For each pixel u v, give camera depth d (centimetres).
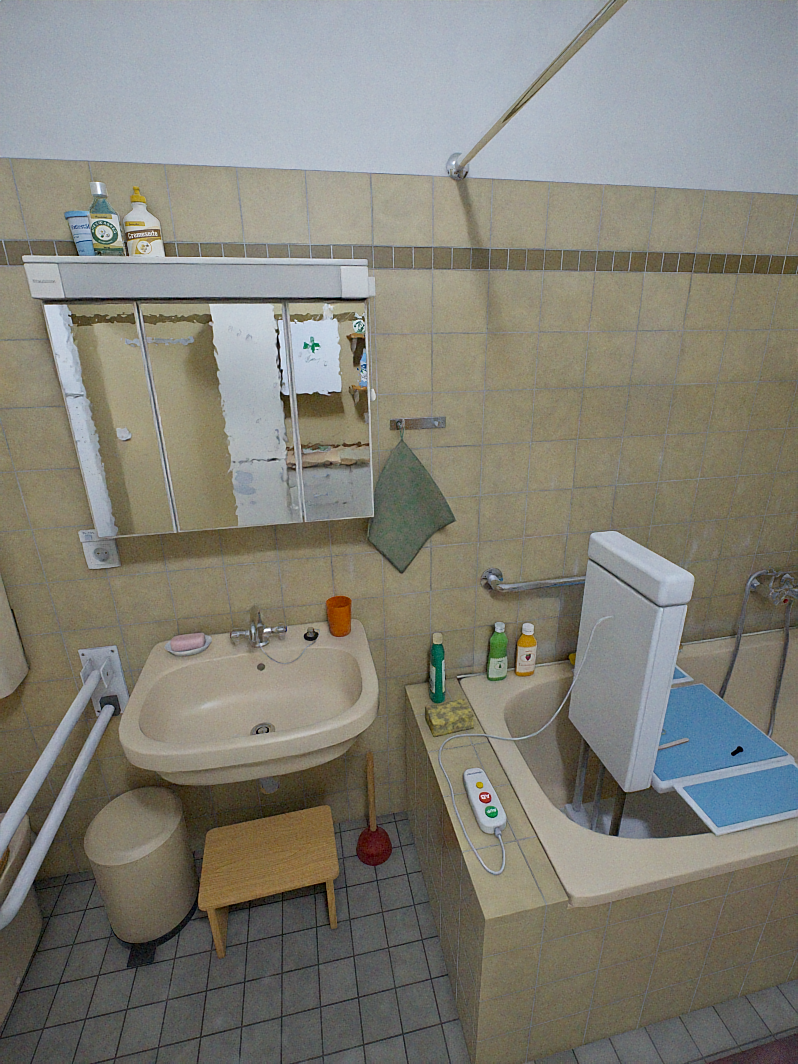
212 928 137.3
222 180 111.1
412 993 133.7
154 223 106.6
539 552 160.6
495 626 161.8
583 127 122.2
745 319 147.8
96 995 134.1
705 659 181.1
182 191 110.3
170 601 141.3
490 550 156.7
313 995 133.6
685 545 171.6
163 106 104.8
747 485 168.4
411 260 124.3
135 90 103.0
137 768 157.4
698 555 174.2
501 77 115.2
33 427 119.8
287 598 148.2
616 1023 122.5
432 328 130.8
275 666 140.1
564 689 170.5
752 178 134.5
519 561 160.2
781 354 154.2
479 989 106.5
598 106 121.3
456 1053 122.0
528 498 153.2
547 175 124.2
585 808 165.1
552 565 163.3
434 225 122.7
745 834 113.6
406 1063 120.4
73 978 137.8
